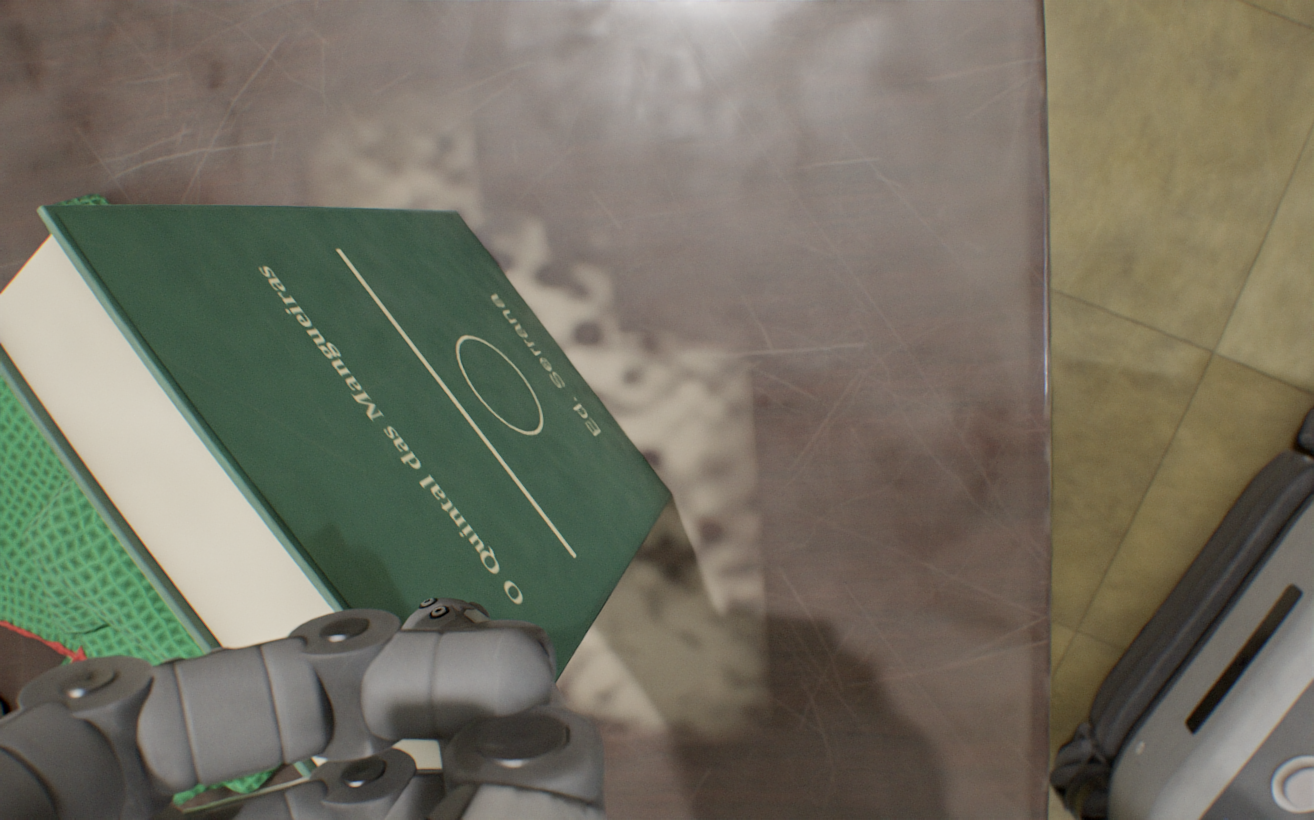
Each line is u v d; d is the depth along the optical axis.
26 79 0.403
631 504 0.341
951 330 0.357
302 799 0.137
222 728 0.124
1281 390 0.895
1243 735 0.706
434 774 0.144
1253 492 0.868
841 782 0.400
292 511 0.187
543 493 0.286
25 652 0.464
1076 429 0.936
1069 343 0.921
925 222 0.352
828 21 0.344
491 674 0.132
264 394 0.203
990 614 0.376
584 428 0.349
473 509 0.246
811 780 0.402
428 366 0.275
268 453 0.192
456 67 0.370
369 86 0.377
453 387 0.280
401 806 0.139
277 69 0.382
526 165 0.373
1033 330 0.352
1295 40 0.834
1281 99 0.846
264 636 0.190
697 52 0.354
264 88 0.385
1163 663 0.852
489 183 0.376
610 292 0.377
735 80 0.353
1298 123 0.847
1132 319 0.907
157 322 0.187
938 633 0.381
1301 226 0.864
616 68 0.360
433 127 0.376
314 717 0.130
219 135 0.392
